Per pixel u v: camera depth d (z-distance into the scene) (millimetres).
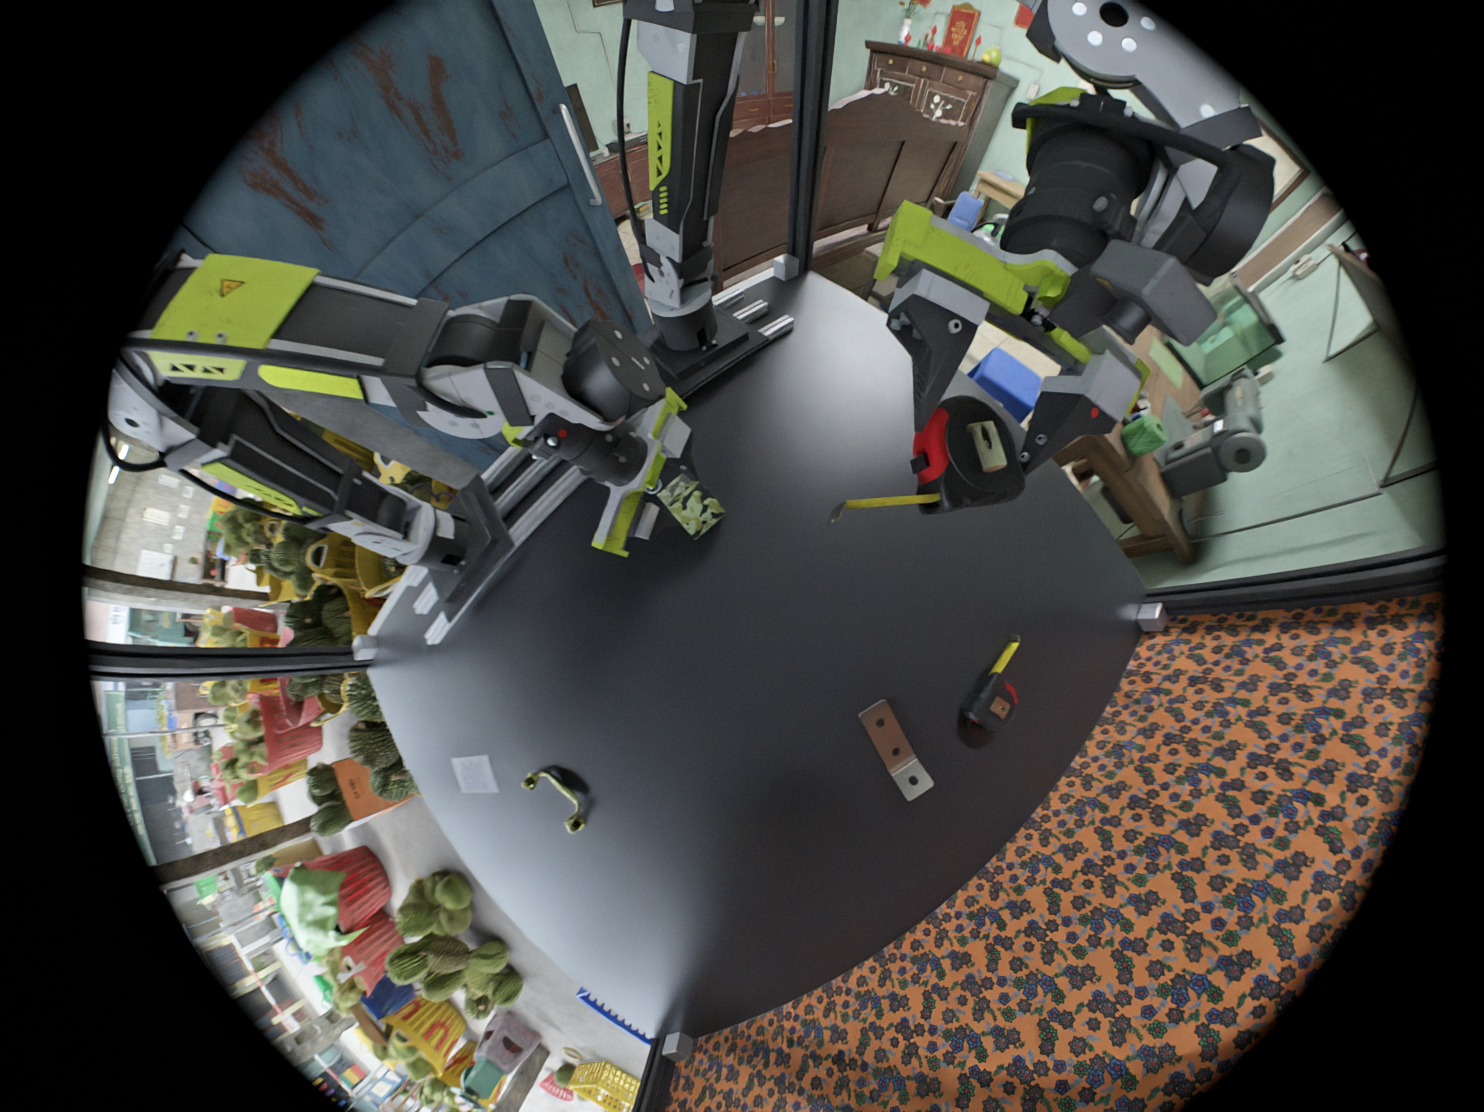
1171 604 281
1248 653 148
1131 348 553
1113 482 562
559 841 301
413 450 562
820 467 379
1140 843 149
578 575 363
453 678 342
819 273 1556
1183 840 113
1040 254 69
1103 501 966
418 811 1022
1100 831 197
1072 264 66
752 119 1396
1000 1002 120
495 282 453
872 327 426
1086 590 341
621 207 1644
